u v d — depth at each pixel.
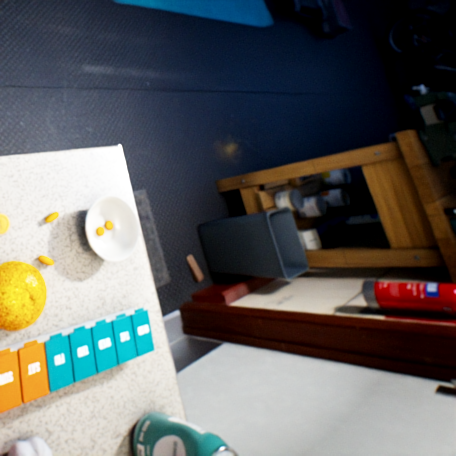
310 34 3.530
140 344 0.467
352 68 3.895
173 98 2.148
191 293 1.808
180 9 2.430
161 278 1.724
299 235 1.866
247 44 2.806
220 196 2.133
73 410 0.429
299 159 2.750
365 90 3.925
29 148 1.544
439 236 1.365
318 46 3.556
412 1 5.917
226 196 2.163
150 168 1.892
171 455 0.413
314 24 3.657
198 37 2.467
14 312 0.389
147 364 0.499
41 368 0.393
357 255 1.600
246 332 1.466
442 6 6.209
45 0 1.820
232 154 2.310
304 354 1.282
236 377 1.239
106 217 0.521
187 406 1.133
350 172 2.391
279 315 1.374
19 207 0.462
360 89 3.852
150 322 0.520
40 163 0.495
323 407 0.995
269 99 2.755
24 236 0.455
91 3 1.993
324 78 3.421
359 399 0.996
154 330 0.520
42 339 0.414
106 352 0.438
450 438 0.805
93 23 1.959
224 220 1.845
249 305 1.590
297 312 1.357
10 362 0.378
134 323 0.470
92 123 1.766
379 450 0.813
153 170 1.899
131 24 2.127
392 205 1.501
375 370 1.112
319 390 1.073
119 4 2.118
